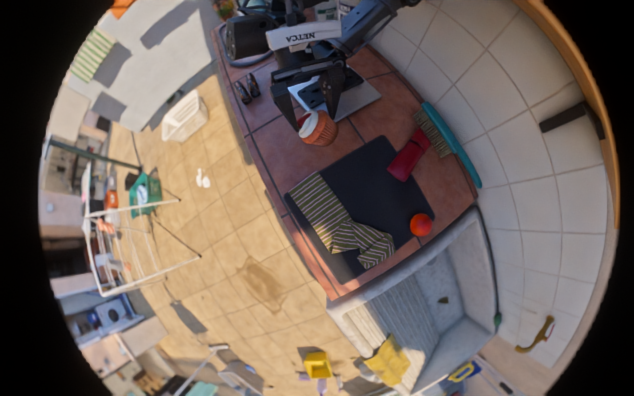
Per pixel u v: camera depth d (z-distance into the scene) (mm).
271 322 1197
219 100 1361
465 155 334
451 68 257
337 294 379
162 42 463
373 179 398
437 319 629
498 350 331
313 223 384
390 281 400
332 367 1150
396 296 538
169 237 1250
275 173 402
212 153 1313
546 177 142
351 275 381
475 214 413
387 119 413
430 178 401
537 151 149
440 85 328
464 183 400
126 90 507
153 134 1350
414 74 384
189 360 1096
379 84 423
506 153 241
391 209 392
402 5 167
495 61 138
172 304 1184
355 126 411
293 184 400
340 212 390
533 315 164
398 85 424
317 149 406
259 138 409
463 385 775
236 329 1183
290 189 399
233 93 423
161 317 1154
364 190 396
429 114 357
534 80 79
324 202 391
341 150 406
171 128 1209
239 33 125
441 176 401
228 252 1246
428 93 388
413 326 529
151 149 1332
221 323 1185
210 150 1316
